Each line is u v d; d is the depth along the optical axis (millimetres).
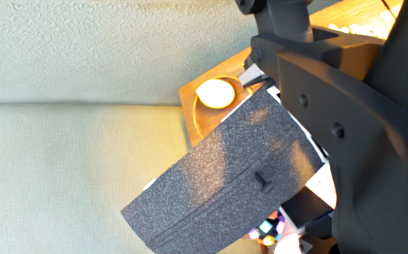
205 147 90
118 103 615
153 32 316
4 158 275
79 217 396
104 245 415
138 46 345
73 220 379
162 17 282
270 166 84
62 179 398
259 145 85
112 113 591
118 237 460
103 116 561
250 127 87
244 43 437
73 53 284
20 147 322
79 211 403
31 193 313
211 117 435
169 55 416
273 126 85
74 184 421
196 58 464
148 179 623
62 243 325
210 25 338
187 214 88
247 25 360
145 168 629
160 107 775
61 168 405
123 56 362
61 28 211
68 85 384
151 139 690
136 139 638
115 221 475
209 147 90
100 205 460
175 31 332
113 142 564
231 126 89
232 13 311
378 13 170
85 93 460
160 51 389
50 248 292
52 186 368
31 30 177
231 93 356
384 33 172
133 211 93
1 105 291
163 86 588
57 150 411
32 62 244
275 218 301
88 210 425
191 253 91
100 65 362
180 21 306
